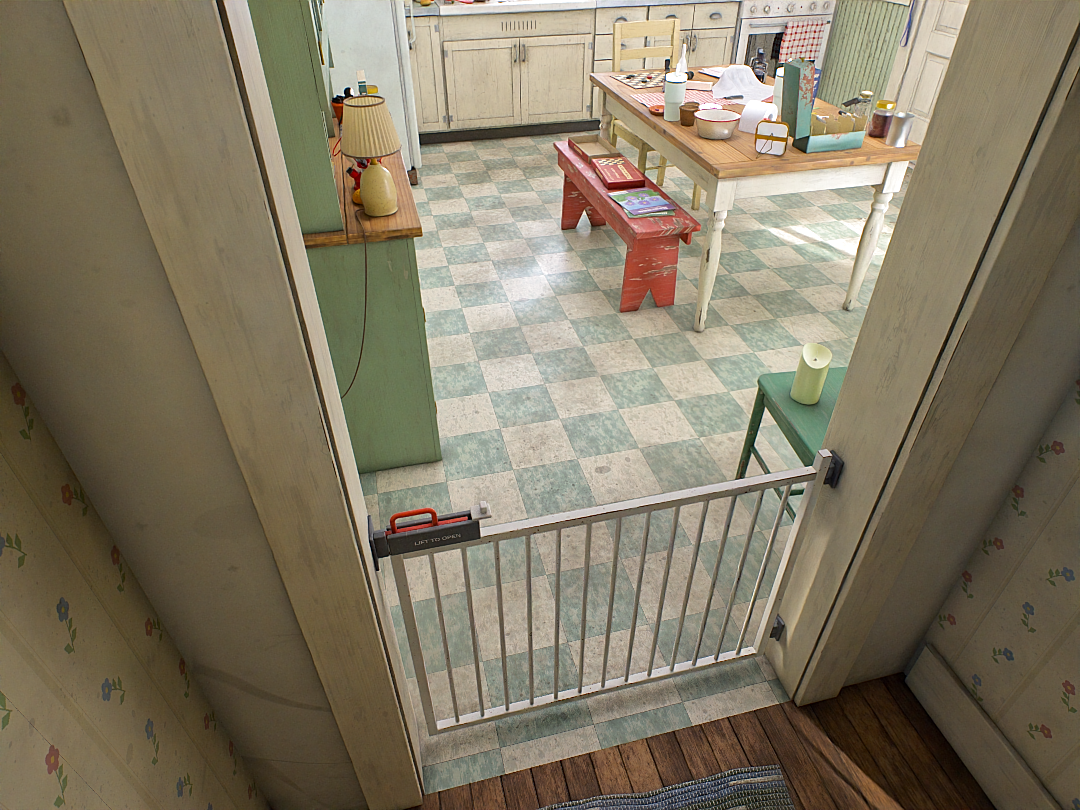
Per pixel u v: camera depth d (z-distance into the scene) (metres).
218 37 0.567
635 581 1.963
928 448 1.154
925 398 1.095
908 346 1.105
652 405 2.612
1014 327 1.023
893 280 1.115
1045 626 1.307
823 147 2.628
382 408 2.180
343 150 1.778
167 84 0.578
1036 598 1.317
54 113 0.588
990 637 1.443
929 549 1.398
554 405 2.616
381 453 2.290
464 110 5.001
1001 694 1.438
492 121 5.089
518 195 4.327
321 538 0.939
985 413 1.167
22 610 0.665
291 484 0.870
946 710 1.582
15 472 0.689
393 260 1.889
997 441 1.225
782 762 1.562
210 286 0.691
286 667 1.123
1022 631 1.360
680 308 3.192
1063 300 1.042
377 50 3.952
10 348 0.700
